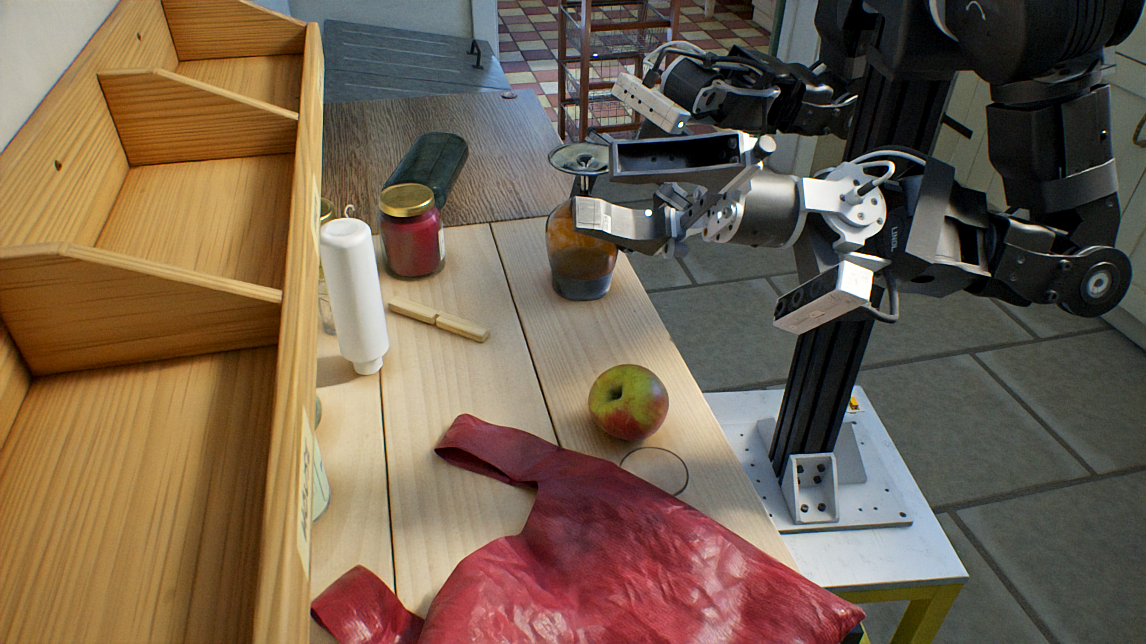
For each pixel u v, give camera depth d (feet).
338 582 1.899
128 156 1.982
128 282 1.290
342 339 2.526
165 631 0.980
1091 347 6.986
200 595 1.022
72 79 1.729
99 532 1.097
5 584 1.028
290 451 1.097
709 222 1.885
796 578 1.949
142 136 1.962
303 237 1.558
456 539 2.120
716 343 6.917
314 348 1.444
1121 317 7.140
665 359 2.751
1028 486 5.659
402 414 2.502
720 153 1.674
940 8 2.026
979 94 8.553
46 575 1.041
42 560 1.059
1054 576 5.050
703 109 2.843
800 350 3.269
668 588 1.932
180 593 1.023
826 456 3.408
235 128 2.007
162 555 1.069
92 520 1.114
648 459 2.369
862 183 1.885
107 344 1.348
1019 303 2.006
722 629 1.839
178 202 1.858
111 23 2.056
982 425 6.153
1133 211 6.666
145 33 2.297
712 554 1.991
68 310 1.293
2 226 1.321
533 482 2.273
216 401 1.315
